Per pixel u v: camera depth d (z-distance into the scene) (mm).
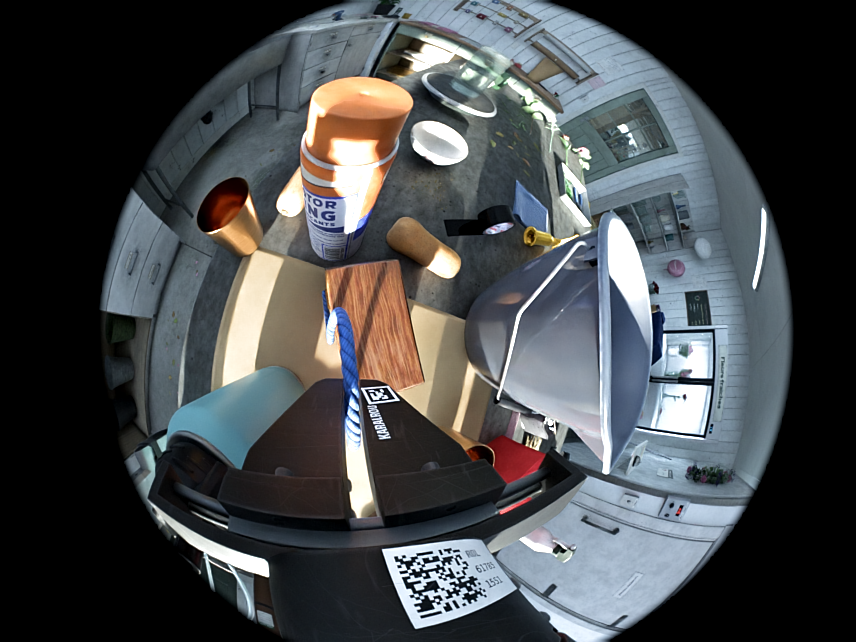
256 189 204
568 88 924
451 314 380
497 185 456
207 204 104
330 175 109
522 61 780
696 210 1183
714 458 668
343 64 571
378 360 212
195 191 460
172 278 477
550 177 607
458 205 395
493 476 52
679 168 906
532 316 212
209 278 177
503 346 259
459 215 395
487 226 377
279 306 244
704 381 983
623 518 606
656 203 1691
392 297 220
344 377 99
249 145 633
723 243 962
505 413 442
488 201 436
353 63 638
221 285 191
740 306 761
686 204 1263
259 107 524
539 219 523
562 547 321
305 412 71
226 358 197
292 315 254
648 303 266
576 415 178
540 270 222
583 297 155
